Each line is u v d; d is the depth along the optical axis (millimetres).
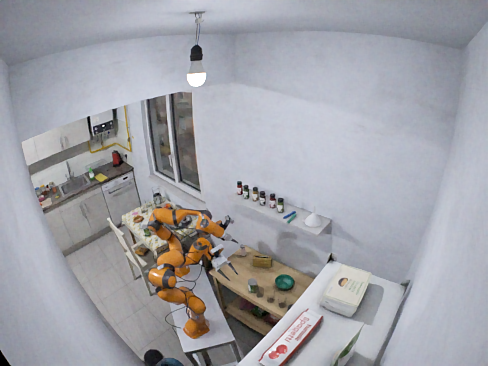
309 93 1550
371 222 1611
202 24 983
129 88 1156
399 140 1341
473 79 586
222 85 1918
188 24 925
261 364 642
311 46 1427
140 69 1176
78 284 985
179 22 832
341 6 603
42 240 516
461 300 236
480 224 282
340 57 1359
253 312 2244
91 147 3263
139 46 1116
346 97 1430
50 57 698
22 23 226
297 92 1593
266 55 1615
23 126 669
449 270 376
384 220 1553
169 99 2453
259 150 1929
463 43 757
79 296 723
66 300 415
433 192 1314
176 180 2856
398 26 786
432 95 1150
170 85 1384
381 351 767
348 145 1528
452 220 539
